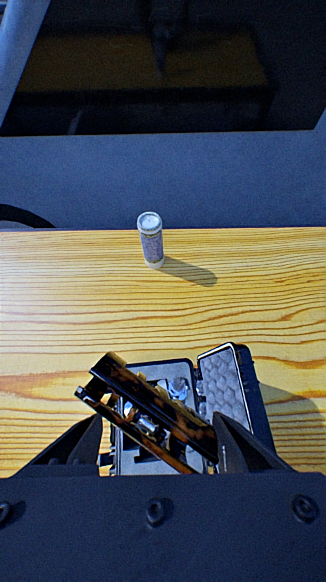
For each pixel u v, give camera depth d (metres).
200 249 0.658
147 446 0.097
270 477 0.058
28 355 0.531
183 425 0.107
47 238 0.691
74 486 0.055
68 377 0.506
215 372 0.369
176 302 0.583
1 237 0.698
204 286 0.602
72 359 0.524
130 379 0.112
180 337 0.541
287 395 0.479
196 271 0.624
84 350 0.533
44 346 0.540
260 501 0.053
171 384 0.425
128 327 0.556
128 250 0.663
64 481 0.056
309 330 0.541
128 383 0.109
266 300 0.579
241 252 0.649
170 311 0.572
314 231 0.678
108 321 0.564
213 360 0.365
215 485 0.056
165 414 0.107
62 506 0.051
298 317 0.557
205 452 0.101
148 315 0.569
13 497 0.053
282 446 0.439
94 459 0.109
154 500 0.051
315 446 0.437
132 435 0.098
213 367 0.378
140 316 0.568
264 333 0.541
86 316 0.572
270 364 0.508
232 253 0.649
